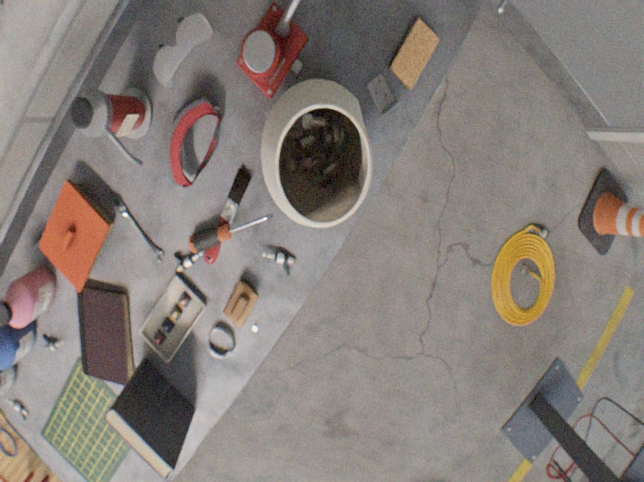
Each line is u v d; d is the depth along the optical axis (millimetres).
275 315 982
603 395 1755
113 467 935
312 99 705
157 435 777
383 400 1795
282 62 942
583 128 1895
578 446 1299
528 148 1892
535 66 1924
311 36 1038
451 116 1909
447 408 1784
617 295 1811
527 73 1922
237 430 1785
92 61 936
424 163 1893
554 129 1897
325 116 1013
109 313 954
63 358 968
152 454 730
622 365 1768
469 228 1864
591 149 1885
